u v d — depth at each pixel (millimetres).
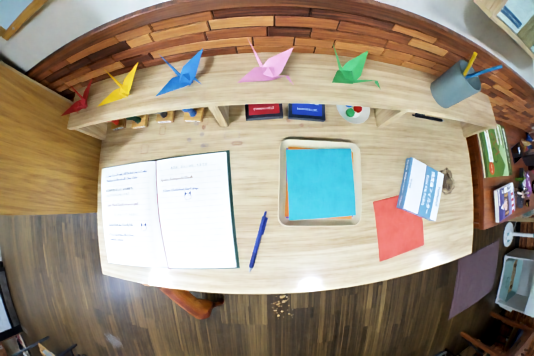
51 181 297
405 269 397
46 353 708
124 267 400
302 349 1041
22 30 101
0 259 1011
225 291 396
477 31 162
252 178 423
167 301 1080
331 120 437
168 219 404
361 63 285
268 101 312
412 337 1024
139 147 432
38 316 989
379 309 1067
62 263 1089
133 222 399
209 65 314
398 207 402
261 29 266
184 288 396
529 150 392
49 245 1104
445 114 306
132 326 1047
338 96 307
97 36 198
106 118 307
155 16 201
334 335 1051
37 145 251
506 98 298
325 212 403
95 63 263
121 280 1090
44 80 241
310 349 1040
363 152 429
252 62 314
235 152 429
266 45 308
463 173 423
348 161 415
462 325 1004
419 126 437
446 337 1000
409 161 408
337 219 410
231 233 403
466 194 416
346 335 1048
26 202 220
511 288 898
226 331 1059
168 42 269
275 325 1066
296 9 224
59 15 128
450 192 417
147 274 399
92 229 1129
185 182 413
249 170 425
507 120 419
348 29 252
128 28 207
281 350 1041
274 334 1057
